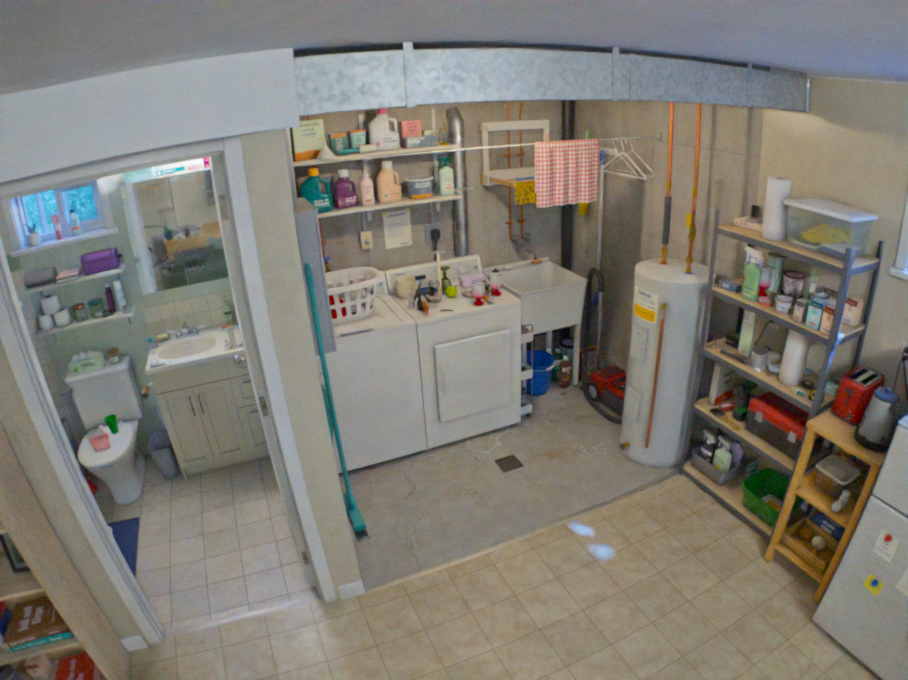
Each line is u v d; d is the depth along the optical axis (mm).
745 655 1977
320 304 2195
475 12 920
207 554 2695
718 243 2977
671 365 2966
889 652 1659
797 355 2328
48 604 1730
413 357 3226
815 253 2108
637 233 3621
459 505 3058
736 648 2019
